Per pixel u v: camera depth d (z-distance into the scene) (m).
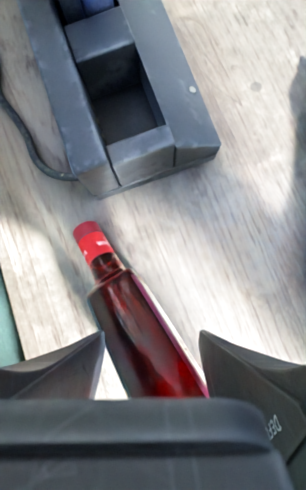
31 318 0.197
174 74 0.181
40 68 0.162
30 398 0.060
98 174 0.162
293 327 0.187
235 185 0.202
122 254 0.200
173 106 0.172
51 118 0.217
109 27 0.169
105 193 0.195
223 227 0.198
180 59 0.189
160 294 0.194
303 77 0.210
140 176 0.186
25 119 0.218
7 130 0.218
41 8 0.166
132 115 0.200
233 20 0.219
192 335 0.190
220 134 0.207
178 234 0.199
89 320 0.195
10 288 0.201
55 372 0.073
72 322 0.195
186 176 0.205
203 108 0.185
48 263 0.202
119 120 0.200
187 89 0.183
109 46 0.167
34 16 0.166
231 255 0.195
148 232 0.201
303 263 0.192
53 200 0.208
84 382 0.102
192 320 0.191
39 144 0.215
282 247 0.194
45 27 0.164
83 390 0.101
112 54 0.171
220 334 0.189
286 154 0.202
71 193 0.208
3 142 0.217
